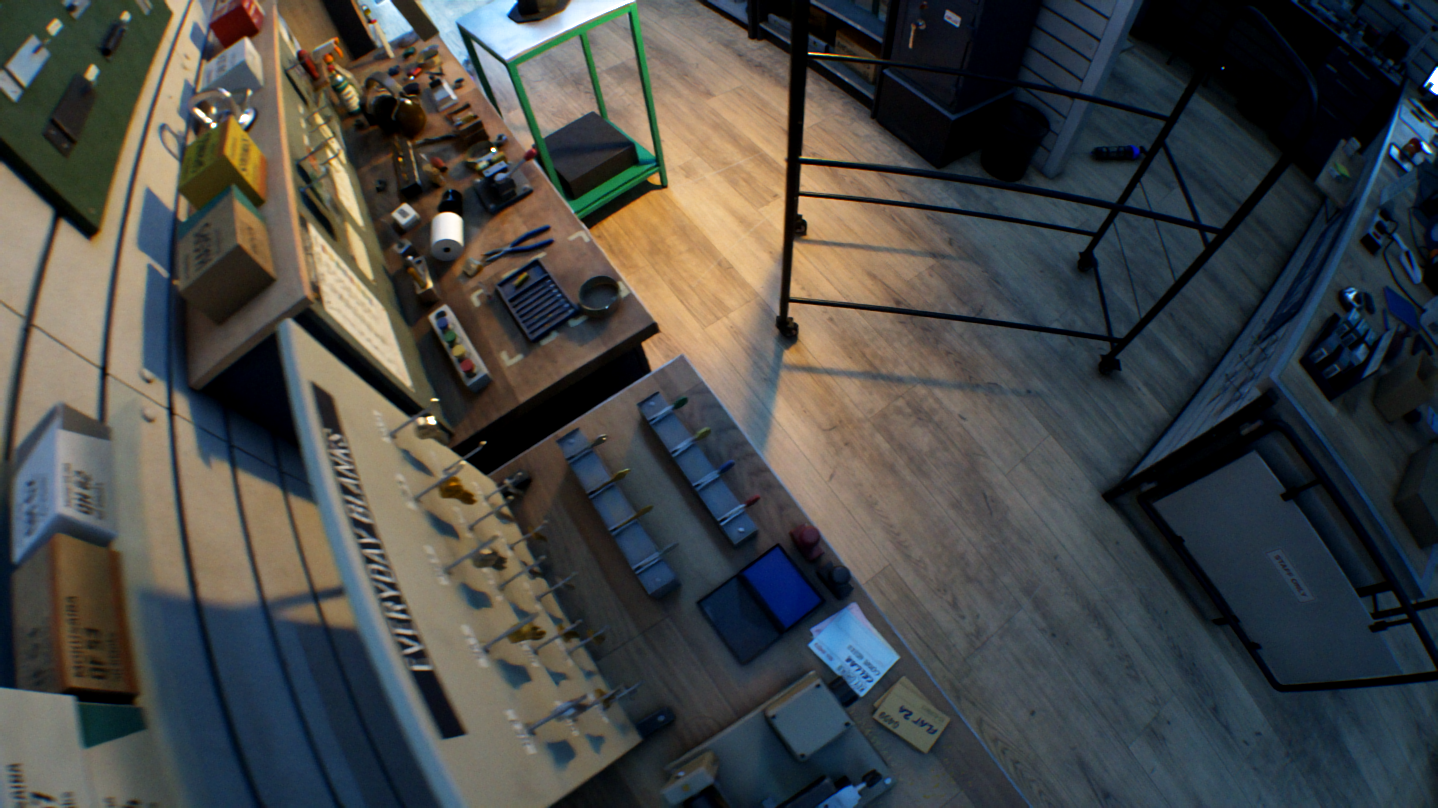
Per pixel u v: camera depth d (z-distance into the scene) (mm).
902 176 2307
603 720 586
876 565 1633
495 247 1138
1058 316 1963
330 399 422
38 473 213
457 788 262
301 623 519
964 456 1758
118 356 413
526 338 1031
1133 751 1289
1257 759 1187
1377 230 1054
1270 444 999
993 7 1629
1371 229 1057
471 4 3405
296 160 790
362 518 367
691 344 2001
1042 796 1276
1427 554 699
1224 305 1943
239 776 307
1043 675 1437
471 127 1251
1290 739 1187
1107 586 1528
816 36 2640
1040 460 1730
